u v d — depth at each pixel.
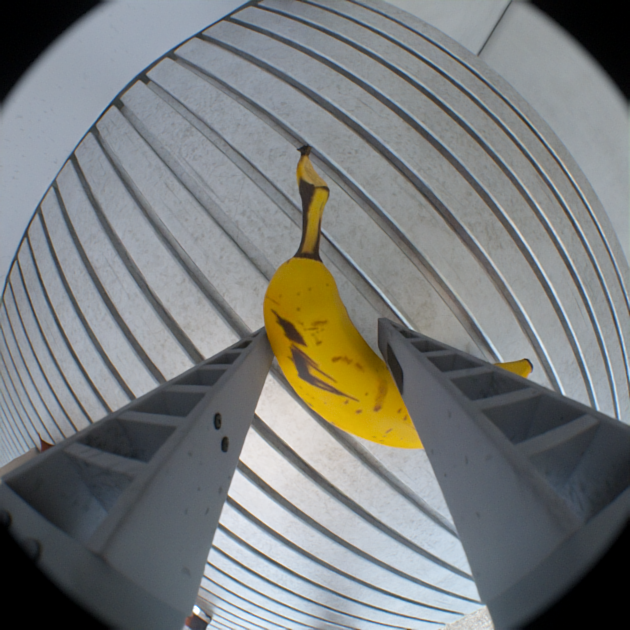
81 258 0.166
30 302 0.176
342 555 0.166
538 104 0.514
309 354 0.091
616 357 0.144
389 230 0.164
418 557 0.164
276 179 0.153
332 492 0.168
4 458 0.202
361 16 0.140
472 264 0.150
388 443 0.107
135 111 0.155
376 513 0.162
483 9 0.271
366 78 0.146
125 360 0.165
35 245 0.167
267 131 0.152
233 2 0.133
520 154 0.142
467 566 0.163
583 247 0.143
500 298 0.150
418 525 0.161
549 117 0.516
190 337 0.161
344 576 0.171
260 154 0.153
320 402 0.098
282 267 0.095
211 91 0.151
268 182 0.166
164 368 0.164
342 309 0.097
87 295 0.165
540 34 0.256
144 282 0.174
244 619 0.187
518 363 0.119
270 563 0.172
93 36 0.074
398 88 0.145
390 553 0.164
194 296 0.160
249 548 0.173
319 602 0.173
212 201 0.168
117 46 0.104
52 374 0.173
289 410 0.160
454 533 0.169
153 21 0.103
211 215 0.167
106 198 0.160
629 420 0.144
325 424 0.165
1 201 0.114
